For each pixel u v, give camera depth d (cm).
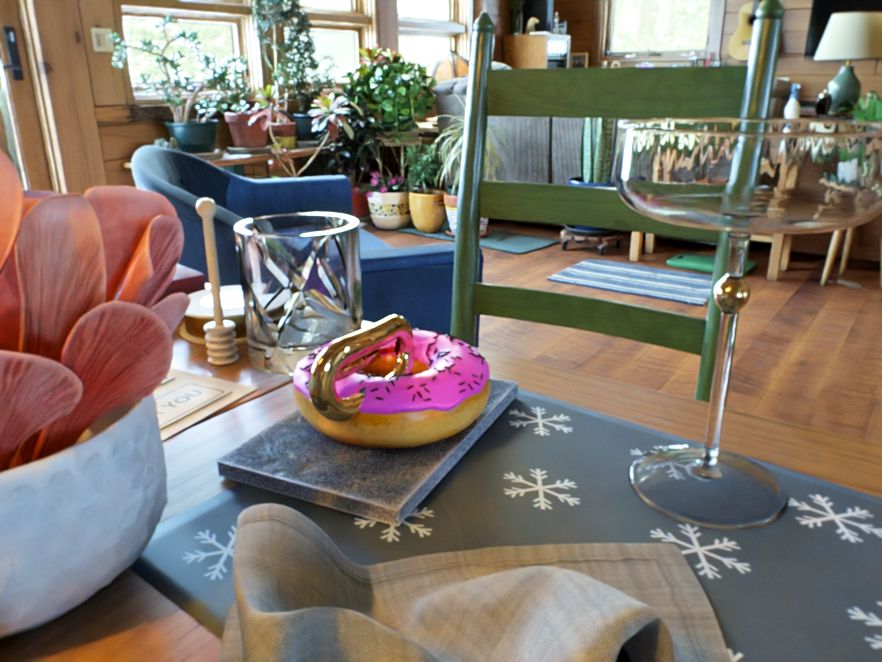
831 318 292.0
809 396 221.6
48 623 25.5
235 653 23.8
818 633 24.7
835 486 33.5
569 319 103.8
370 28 549.8
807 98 654.8
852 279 347.0
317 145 484.6
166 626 25.3
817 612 25.7
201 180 233.5
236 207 244.0
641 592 26.3
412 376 35.1
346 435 34.2
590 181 404.9
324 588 24.0
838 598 26.3
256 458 34.6
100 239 23.3
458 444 35.7
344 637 20.2
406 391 33.9
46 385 21.7
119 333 22.8
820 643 24.3
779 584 27.1
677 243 423.8
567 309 103.5
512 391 42.3
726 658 23.4
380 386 34.2
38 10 351.0
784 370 241.2
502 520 31.0
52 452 24.5
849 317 293.0
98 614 25.9
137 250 23.9
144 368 24.3
